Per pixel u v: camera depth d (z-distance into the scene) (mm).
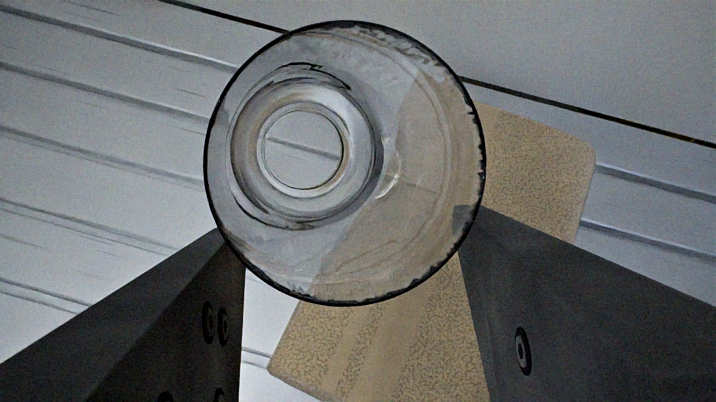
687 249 471
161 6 531
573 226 418
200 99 490
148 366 76
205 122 493
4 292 407
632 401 58
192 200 449
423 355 360
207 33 522
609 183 490
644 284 79
